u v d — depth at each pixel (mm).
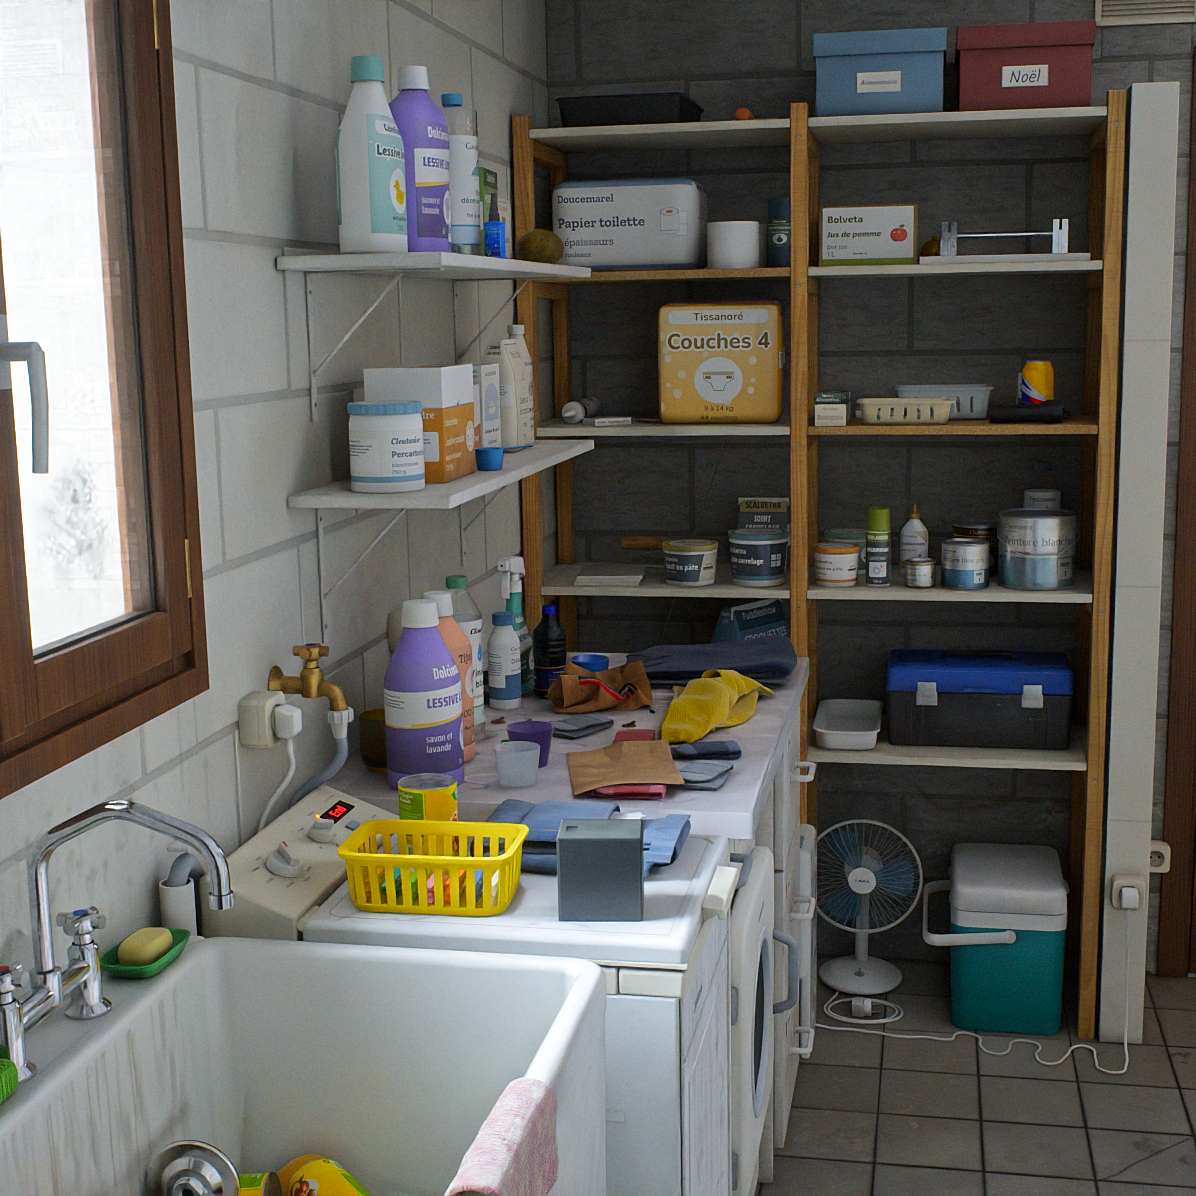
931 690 3621
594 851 1908
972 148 3700
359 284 2619
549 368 3924
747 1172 2483
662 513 3983
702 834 2276
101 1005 1690
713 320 3564
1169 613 3790
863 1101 3339
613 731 2715
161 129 1928
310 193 2409
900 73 3371
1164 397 3330
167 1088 1777
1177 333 3681
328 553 2504
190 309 2025
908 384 3818
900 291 3785
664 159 3838
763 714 2809
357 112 2261
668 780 2359
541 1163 1472
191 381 2030
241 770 2198
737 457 3924
